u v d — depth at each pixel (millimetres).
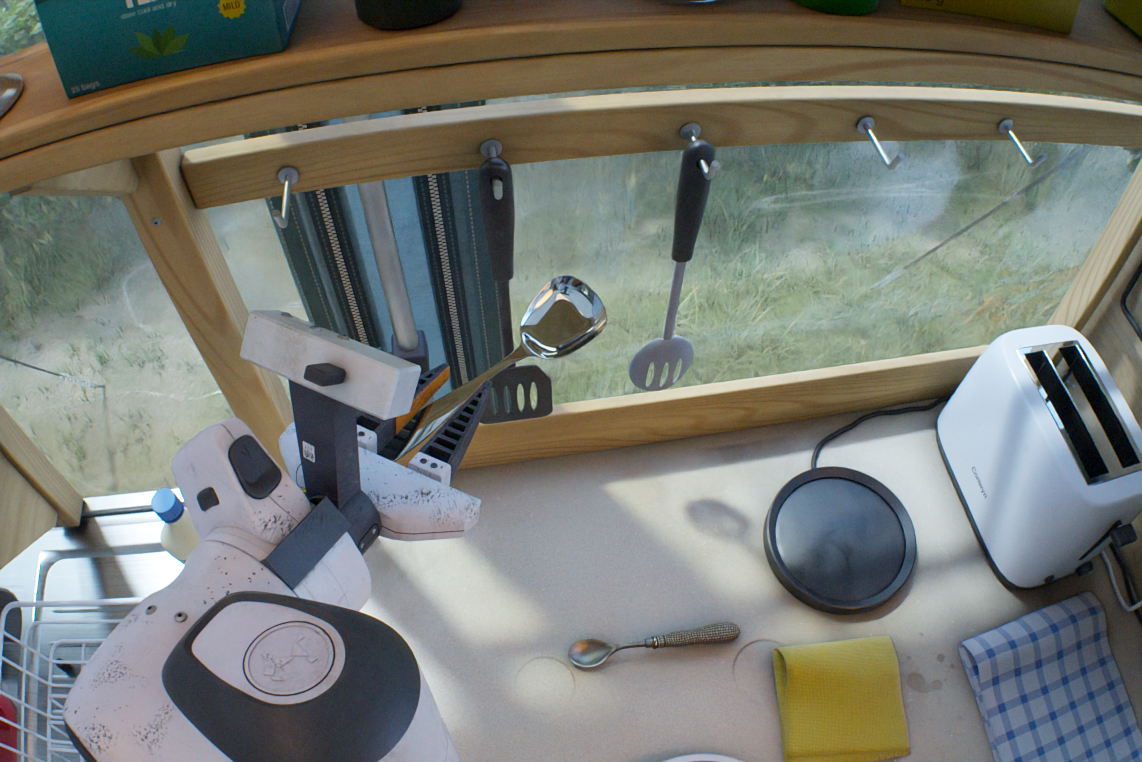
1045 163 3545
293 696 255
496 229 567
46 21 276
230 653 271
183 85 289
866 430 944
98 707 262
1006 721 703
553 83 328
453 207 693
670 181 3252
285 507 365
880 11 363
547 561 836
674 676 759
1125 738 671
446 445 489
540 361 2690
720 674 760
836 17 325
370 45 299
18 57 357
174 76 318
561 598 810
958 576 821
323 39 332
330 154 522
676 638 763
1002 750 683
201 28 305
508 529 859
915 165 3507
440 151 539
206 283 565
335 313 775
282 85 302
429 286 768
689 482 898
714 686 752
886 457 920
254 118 311
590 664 760
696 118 553
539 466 909
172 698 267
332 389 350
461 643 777
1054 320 887
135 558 820
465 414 511
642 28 312
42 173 300
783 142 584
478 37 304
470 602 805
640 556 841
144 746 255
